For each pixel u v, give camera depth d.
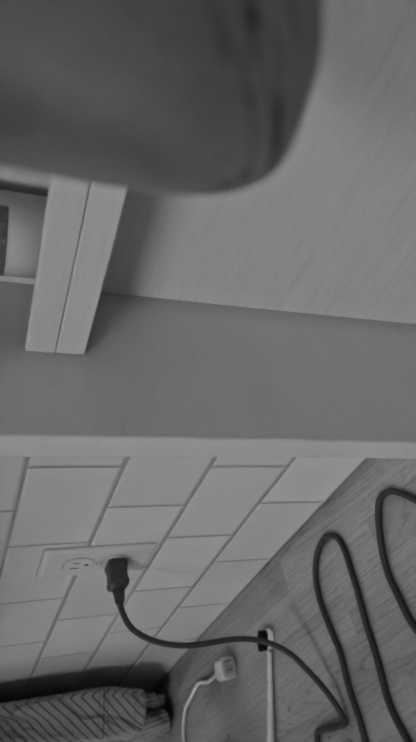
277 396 0.325
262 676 0.758
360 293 0.392
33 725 0.872
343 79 0.279
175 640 0.940
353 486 0.606
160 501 0.577
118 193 0.236
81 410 0.277
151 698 1.006
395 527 0.544
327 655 0.632
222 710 0.859
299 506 0.646
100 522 0.587
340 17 0.259
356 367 0.367
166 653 0.984
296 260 0.358
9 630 0.762
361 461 0.590
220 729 0.861
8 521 0.549
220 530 0.656
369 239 0.357
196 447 0.291
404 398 0.358
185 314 0.357
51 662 0.896
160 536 0.639
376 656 0.554
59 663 0.908
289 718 0.694
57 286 0.267
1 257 0.262
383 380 0.365
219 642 0.620
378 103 0.291
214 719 0.882
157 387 0.303
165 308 0.355
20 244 0.260
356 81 0.281
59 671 0.938
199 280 0.356
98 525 0.591
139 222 0.316
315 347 0.371
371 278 0.383
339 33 0.263
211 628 0.914
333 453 0.322
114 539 0.622
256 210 0.324
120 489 0.544
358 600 0.579
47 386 0.282
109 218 0.244
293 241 0.346
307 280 0.373
